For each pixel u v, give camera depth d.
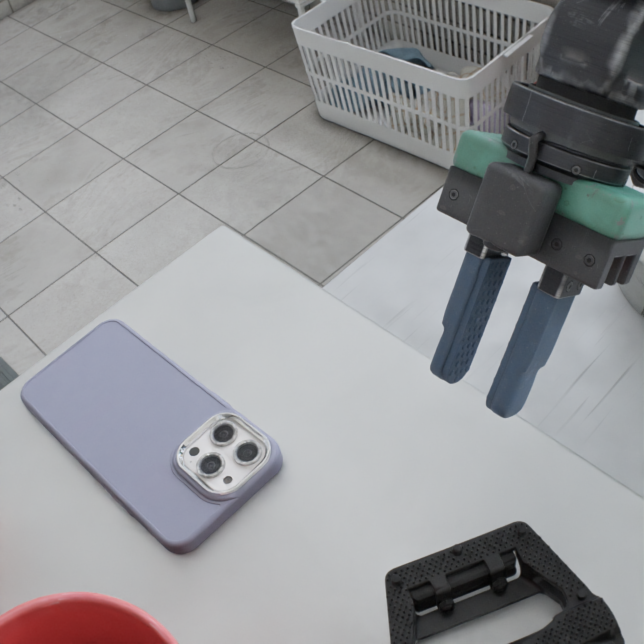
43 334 1.800
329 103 2.077
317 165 2.022
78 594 0.312
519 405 0.352
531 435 0.438
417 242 0.642
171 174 2.100
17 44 2.772
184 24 2.632
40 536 0.447
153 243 1.935
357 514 0.425
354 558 0.409
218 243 0.579
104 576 0.424
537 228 0.306
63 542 0.442
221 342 0.518
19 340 1.801
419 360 0.483
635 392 0.520
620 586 0.375
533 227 0.303
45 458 0.481
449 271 0.616
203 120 2.237
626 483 0.480
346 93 1.993
